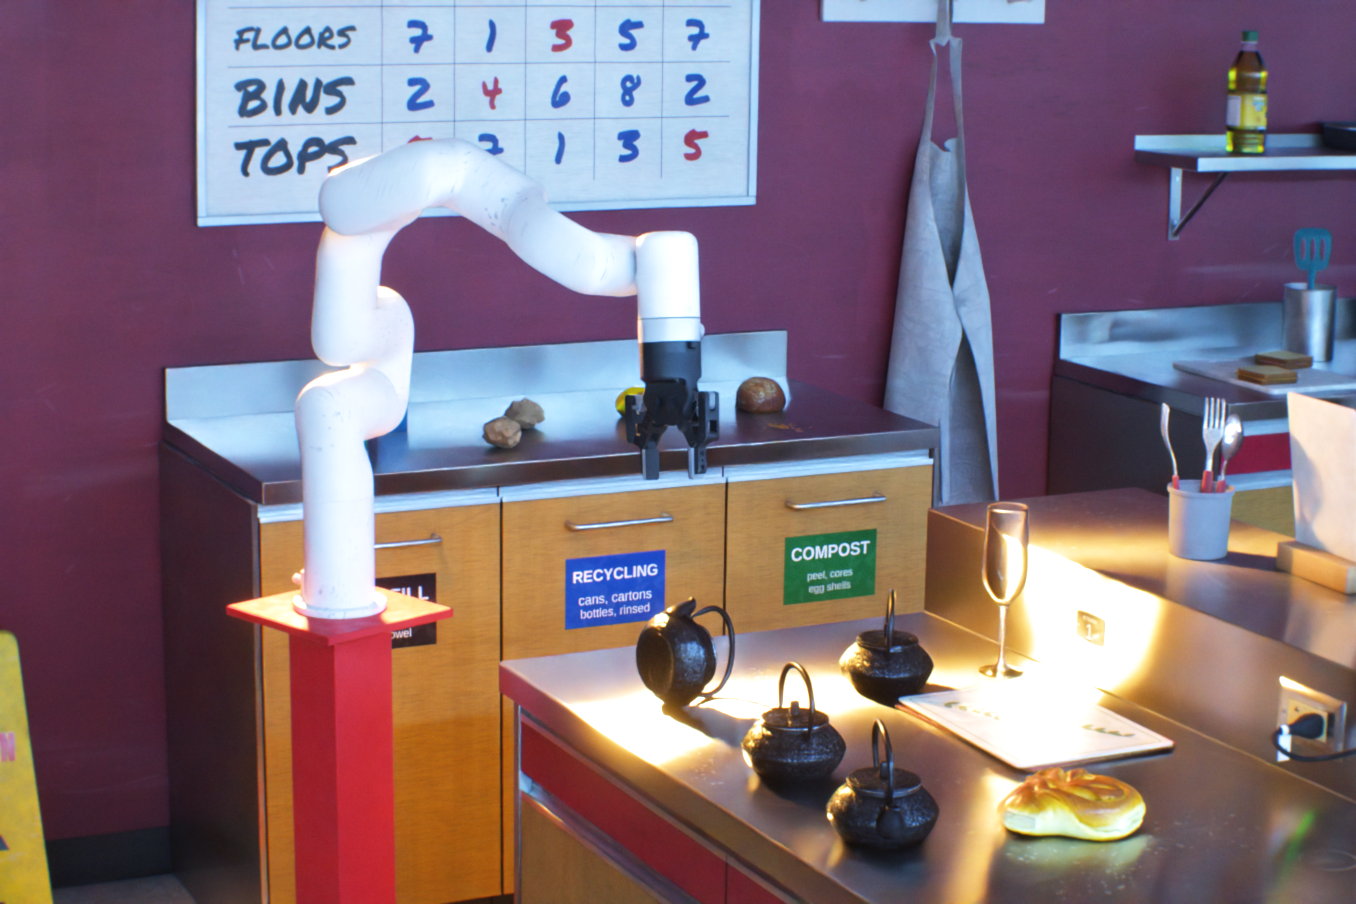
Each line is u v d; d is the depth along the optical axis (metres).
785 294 5.526
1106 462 5.701
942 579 3.584
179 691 4.935
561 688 3.230
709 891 2.889
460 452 4.675
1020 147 5.735
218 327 4.965
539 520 4.665
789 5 5.411
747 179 5.424
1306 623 3.018
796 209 5.503
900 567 5.038
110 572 4.949
